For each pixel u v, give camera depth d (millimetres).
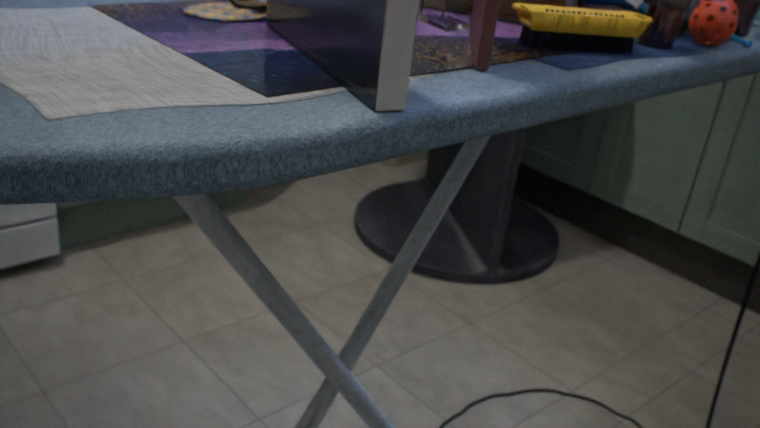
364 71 448
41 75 443
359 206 2301
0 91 412
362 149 429
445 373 1658
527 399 1605
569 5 733
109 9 609
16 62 460
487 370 1682
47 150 350
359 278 1986
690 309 2009
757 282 2002
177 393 1514
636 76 604
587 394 1640
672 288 2103
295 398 1535
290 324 675
